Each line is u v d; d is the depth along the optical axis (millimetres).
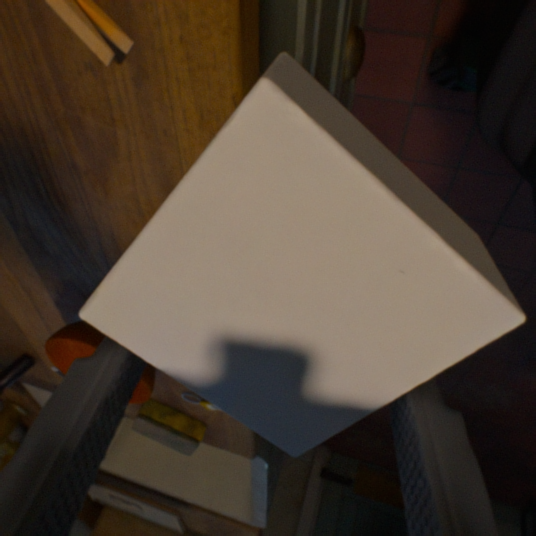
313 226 120
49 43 259
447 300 127
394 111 1141
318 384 152
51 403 133
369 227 118
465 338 133
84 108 285
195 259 131
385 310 132
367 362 144
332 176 112
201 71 241
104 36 244
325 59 618
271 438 171
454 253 120
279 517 2548
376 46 1044
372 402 153
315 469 2703
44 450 120
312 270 128
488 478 2420
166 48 238
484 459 2286
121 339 153
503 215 1257
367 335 138
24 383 801
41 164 338
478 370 1784
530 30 480
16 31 260
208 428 634
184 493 1066
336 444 2728
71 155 320
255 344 146
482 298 125
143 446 1140
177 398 590
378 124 1179
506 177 1174
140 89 262
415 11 969
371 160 123
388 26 1006
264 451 702
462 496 118
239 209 121
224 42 226
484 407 1954
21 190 369
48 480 114
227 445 660
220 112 256
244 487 1073
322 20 503
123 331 151
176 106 262
